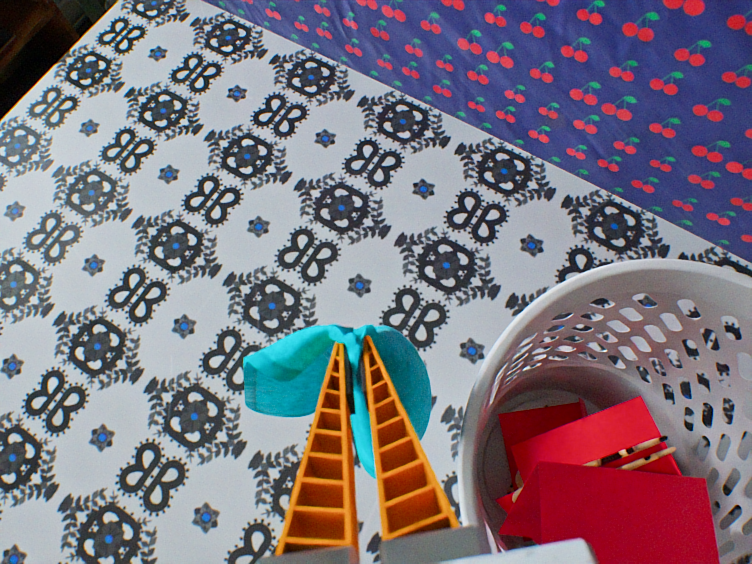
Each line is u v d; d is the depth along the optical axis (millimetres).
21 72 1615
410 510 146
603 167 656
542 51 554
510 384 510
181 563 563
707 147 538
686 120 524
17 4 1265
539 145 690
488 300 648
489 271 661
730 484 563
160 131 759
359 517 571
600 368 513
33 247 704
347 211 699
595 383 551
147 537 573
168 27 829
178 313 662
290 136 745
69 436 615
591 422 490
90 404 627
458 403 608
